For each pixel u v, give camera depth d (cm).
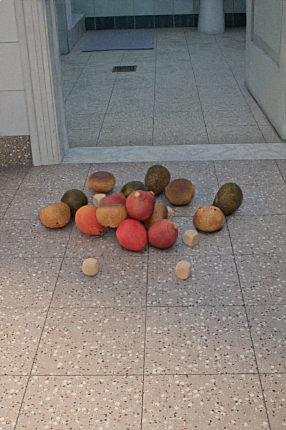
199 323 111.2
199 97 254.7
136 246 133.9
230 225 146.6
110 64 322.3
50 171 183.2
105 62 327.7
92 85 280.7
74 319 113.8
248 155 189.6
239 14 426.2
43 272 129.8
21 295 121.9
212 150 194.9
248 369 99.1
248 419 88.9
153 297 119.6
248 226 145.7
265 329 108.7
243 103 244.1
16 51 172.9
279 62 203.4
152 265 130.8
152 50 354.7
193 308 115.6
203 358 102.2
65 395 95.1
